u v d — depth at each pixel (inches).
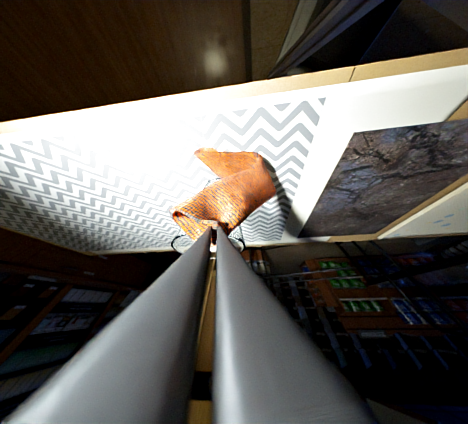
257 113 6.83
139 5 19.81
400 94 6.31
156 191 11.21
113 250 21.98
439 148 8.38
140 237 18.17
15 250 41.24
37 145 8.01
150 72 25.39
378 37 22.40
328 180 10.42
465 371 113.58
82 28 21.37
